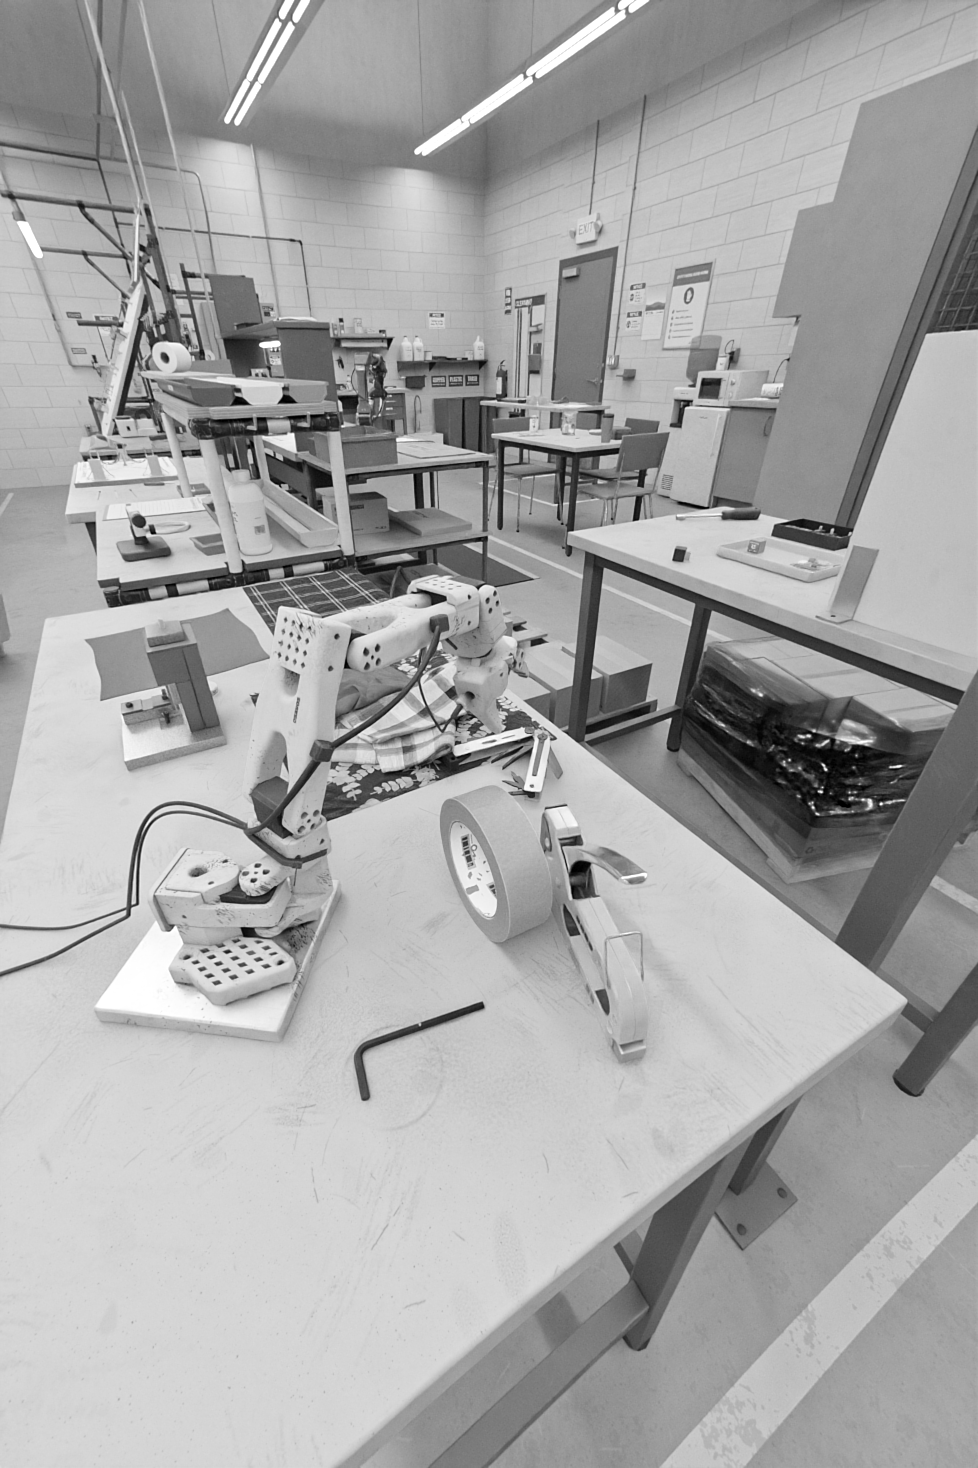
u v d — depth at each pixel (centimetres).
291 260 722.5
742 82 484.9
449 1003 41.7
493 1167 33.2
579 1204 31.8
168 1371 27.2
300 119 677.6
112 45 593.6
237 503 122.9
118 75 432.1
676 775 203.9
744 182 499.5
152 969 42.6
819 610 104.6
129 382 379.1
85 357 674.6
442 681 75.5
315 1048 39.1
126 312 496.7
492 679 51.9
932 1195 102.8
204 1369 27.2
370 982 43.2
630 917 47.9
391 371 834.1
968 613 86.3
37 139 591.5
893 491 90.4
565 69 639.0
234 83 641.8
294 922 45.3
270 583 121.8
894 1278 94.0
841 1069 119.7
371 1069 37.9
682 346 584.8
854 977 43.1
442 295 820.3
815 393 265.7
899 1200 102.1
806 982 42.8
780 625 112.3
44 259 627.1
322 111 683.5
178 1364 27.4
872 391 246.7
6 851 55.5
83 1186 33.0
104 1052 39.2
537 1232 30.8
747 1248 96.5
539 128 689.0
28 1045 39.7
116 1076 37.8
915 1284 93.6
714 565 128.0
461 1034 39.8
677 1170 33.1
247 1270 29.8
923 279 222.9
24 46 570.4
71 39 580.9
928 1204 101.7
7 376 652.9
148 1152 34.2
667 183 558.7
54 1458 25.4
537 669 211.7
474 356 865.6
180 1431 25.8
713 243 533.8
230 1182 32.9
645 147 569.9
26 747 70.7
